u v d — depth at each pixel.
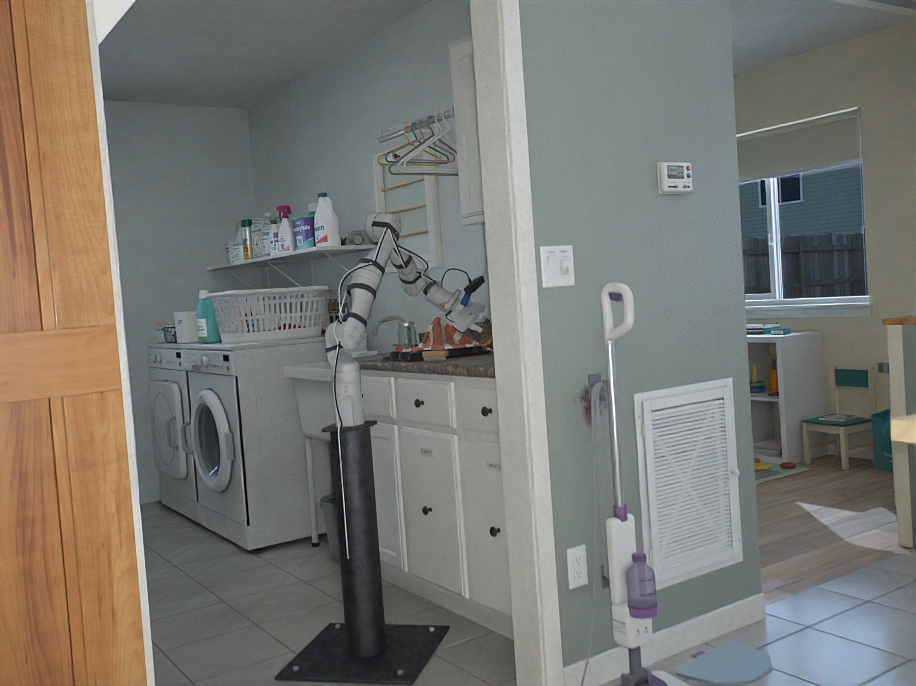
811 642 2.755
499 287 2.464
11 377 1.676
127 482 1.792
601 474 2.469
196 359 4.522
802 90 5.437
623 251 2.624
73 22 1.736
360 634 2.837
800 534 3.875
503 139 2.393
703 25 2.814
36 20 1.700
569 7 2.506
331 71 4.801
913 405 3.537
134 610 1.800
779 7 4.440
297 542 4.314
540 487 2.433
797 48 5.288
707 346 2.829
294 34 4.300
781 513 4.229
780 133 5.592
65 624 1.740
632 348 2.646
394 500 3.319
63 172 1.725
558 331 2.486
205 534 4.600
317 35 4.341
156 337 5.261
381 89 4.380
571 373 2.513
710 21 2.832
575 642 2.522
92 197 1.754
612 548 2.437
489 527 2.817
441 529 3.059
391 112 4.320
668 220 2.729
